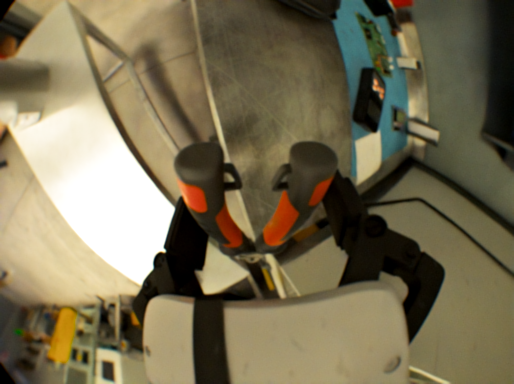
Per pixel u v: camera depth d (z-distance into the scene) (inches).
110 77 13.70
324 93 7.01
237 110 5.86
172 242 2.72
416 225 9.54
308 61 5.80
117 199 10.36
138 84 18.66
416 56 7.03
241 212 51.06
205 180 1.98
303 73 6.06
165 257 2.55
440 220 8.40
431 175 14.59
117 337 18.87
